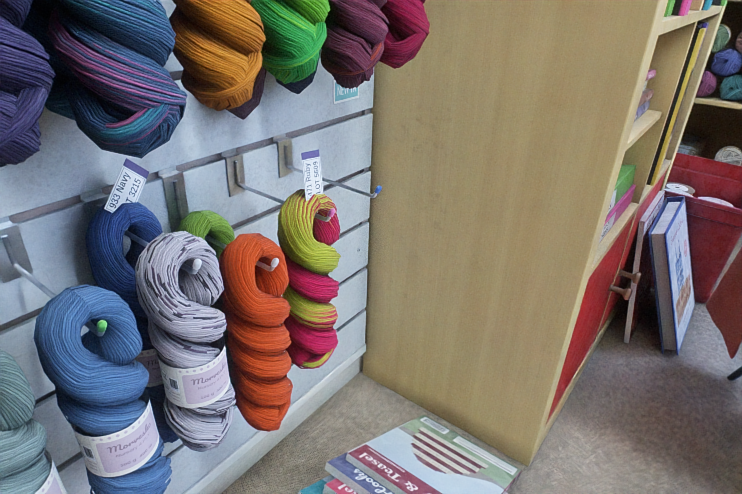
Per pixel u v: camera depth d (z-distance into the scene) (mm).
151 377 554
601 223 704
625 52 587
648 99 873
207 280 460
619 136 626
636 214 1043
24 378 360
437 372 983
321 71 705
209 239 567
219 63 390
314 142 741
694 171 1622
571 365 983
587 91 628
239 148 651
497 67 686
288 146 697
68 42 319
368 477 764
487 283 831
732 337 984
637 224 1120
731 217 1272
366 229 932
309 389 951
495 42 674
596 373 1158
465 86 724
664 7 579
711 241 1331
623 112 613
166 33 343
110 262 473
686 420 1042
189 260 451
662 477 922
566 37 620
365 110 825
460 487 795
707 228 1324
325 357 661
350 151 817
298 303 612
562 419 1036
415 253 902
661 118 925
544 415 874
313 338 637
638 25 569
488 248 805
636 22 570
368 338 1071
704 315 1368
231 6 375
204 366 480
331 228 593
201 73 393
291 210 558
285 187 723
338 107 759
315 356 666
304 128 736
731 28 2056
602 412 1055
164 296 428
